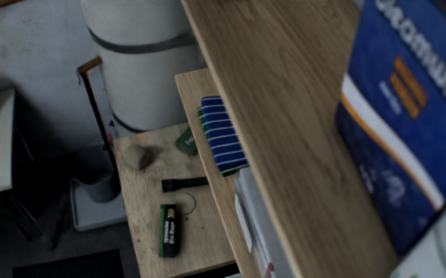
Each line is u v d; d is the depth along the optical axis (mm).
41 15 1705
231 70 556
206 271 1306
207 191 1440
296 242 409
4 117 1816
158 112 1682
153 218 1375
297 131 494
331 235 413
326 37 602
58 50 1886
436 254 276
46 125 2232
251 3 652
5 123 1793
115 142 1564
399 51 326
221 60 568
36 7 1663
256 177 470
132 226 1355
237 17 628
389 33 335
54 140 2343
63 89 2081
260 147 480
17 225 2103
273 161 468
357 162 453
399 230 382
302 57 573
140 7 1280
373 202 431
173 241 1281
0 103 1872
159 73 1521
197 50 1559
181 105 1698
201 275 1321
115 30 1361
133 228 1351
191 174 1481
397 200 378
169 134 1588
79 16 1785
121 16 1307
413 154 337
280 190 446
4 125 1786
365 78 397
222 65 561
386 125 374
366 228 417
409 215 359
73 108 2206
